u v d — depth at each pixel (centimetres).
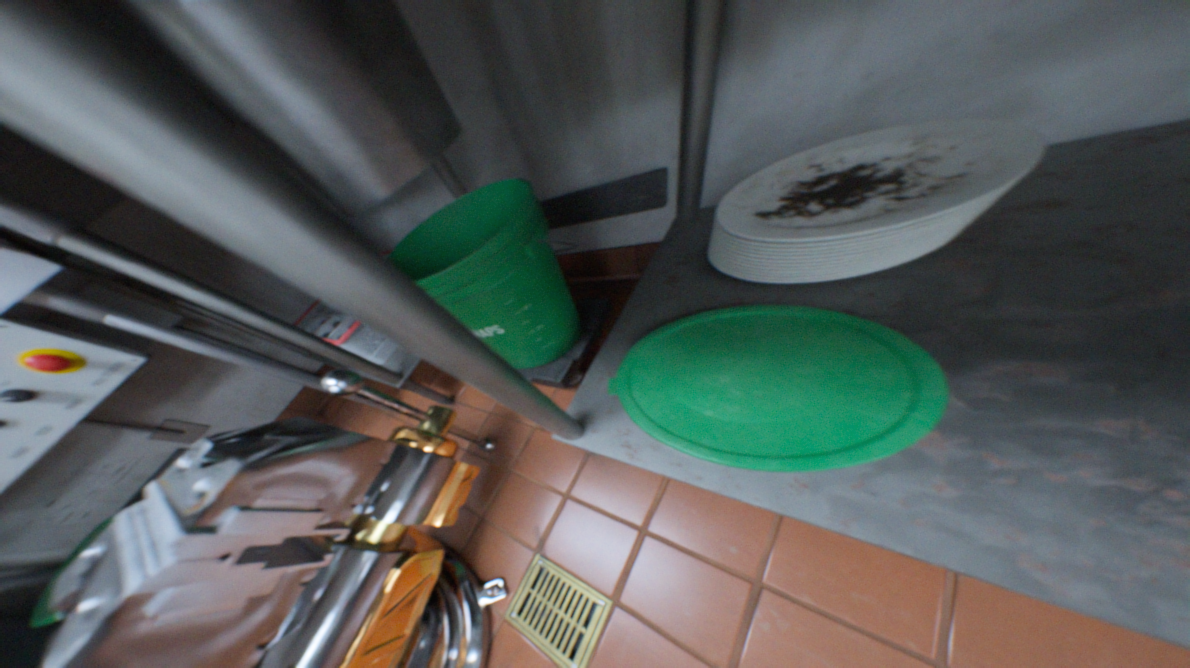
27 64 5.5
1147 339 23.4
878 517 24.9
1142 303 24.5
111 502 92.1
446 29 46.0
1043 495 21.8
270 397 116.5
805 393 30.9
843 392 29.6
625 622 44.9
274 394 117.3
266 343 109.8
